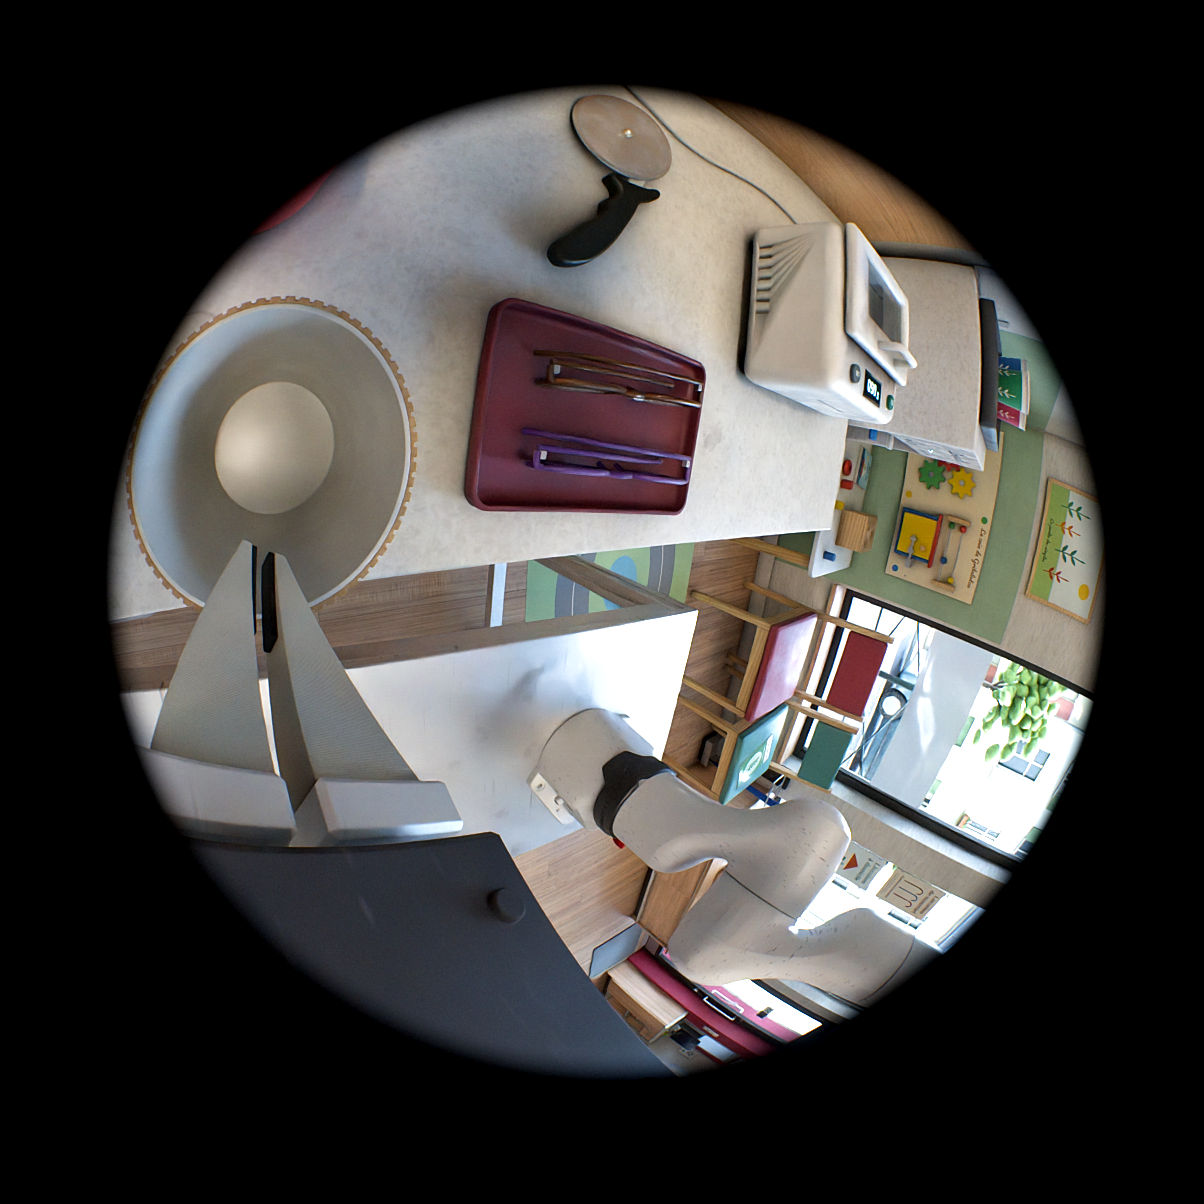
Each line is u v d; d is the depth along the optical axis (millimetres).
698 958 338
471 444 246
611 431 313
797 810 412
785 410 458
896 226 382
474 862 60
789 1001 2198
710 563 2011
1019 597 1269
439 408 234
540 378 264
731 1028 2571
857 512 1638
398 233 175
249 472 173
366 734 80
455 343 225
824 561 1664
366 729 82
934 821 1676
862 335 297
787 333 328
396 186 159
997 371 412
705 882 2312
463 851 60
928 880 1545
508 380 251
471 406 246
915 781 1800
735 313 360
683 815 458
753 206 328
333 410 182
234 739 53
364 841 59
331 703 79
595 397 295
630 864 2583
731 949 332
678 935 376
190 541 111
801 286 305
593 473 267
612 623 601
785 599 2052
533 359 256
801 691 2032
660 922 2736
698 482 398
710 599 1901
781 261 312
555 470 253
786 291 317
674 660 711
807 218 388
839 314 293
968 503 1405
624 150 221
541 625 563
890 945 278
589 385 244
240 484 171
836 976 280
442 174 171
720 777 1962
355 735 78
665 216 276
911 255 460
